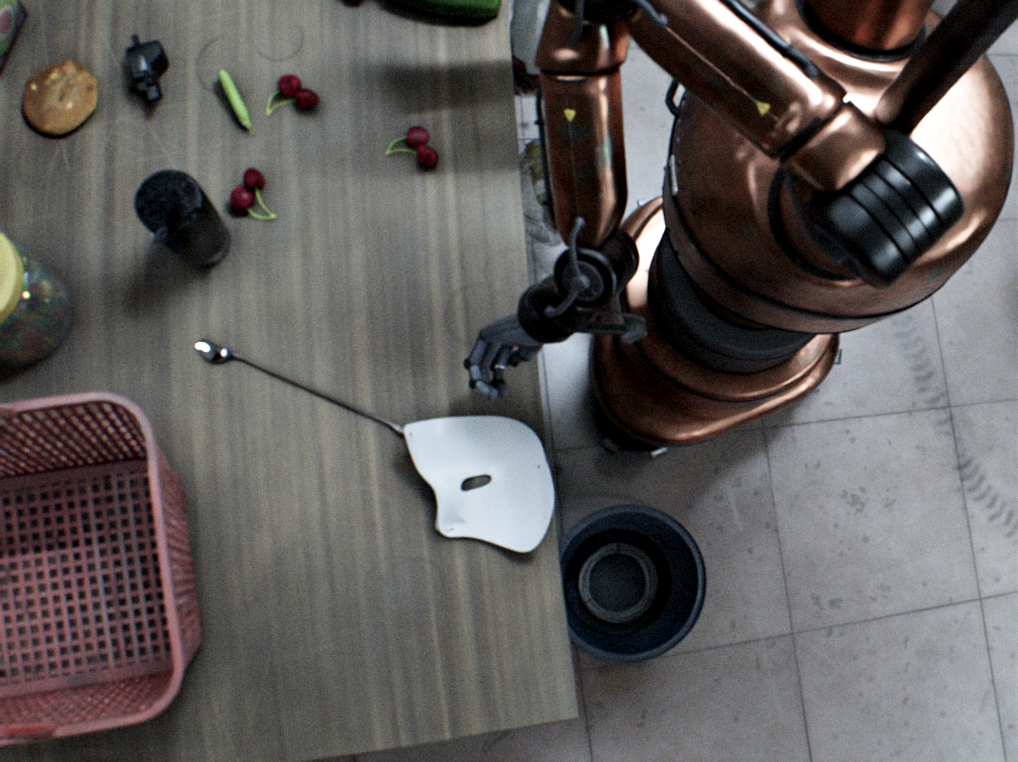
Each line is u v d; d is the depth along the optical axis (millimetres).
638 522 2049
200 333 1091
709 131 1106
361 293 1161
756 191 1084
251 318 1113
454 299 1196
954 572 2397
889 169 910
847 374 2400
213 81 1143
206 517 1059
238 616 1052
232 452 1081
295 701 1056
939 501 2418
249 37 1166
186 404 1073
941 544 2399
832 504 2329
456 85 1243
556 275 1008
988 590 2417
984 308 2555
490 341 1106
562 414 2164
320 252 1153
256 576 1066
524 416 1199
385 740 1080
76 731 809
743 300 1284
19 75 1064
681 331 1686
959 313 2529
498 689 1131
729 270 1219
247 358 1104
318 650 1074
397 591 1115
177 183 979
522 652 1148
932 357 2482
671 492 2212
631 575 2147
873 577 2329
